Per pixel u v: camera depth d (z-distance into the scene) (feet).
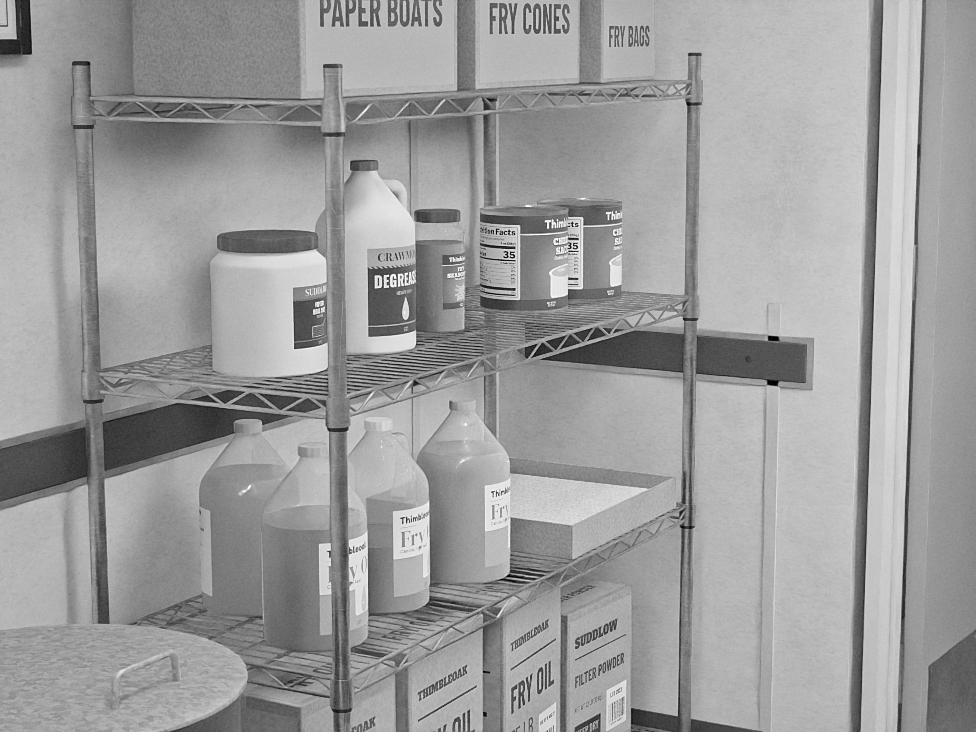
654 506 12.188
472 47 10.326
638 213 12.862
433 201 12.620
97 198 9.836
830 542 12.549
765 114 12.340
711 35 12.437
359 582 9.646
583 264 12.017
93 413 9.683
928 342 12.517
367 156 11.915
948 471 12.953
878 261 12.125
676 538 13.074
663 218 12.781
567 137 13.031
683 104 12.597
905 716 12.965
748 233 12.511
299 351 9.512
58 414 9.717
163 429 10.397
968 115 12.670
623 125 12.822
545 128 13.100
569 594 12.447
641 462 13.117
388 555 10.147
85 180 9.493
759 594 12.842
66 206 9.645
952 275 12.679
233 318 9.473
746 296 12.581
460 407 10.762
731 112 12.447
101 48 9.771
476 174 13.065
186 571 10.708
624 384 13.094
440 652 10.619
